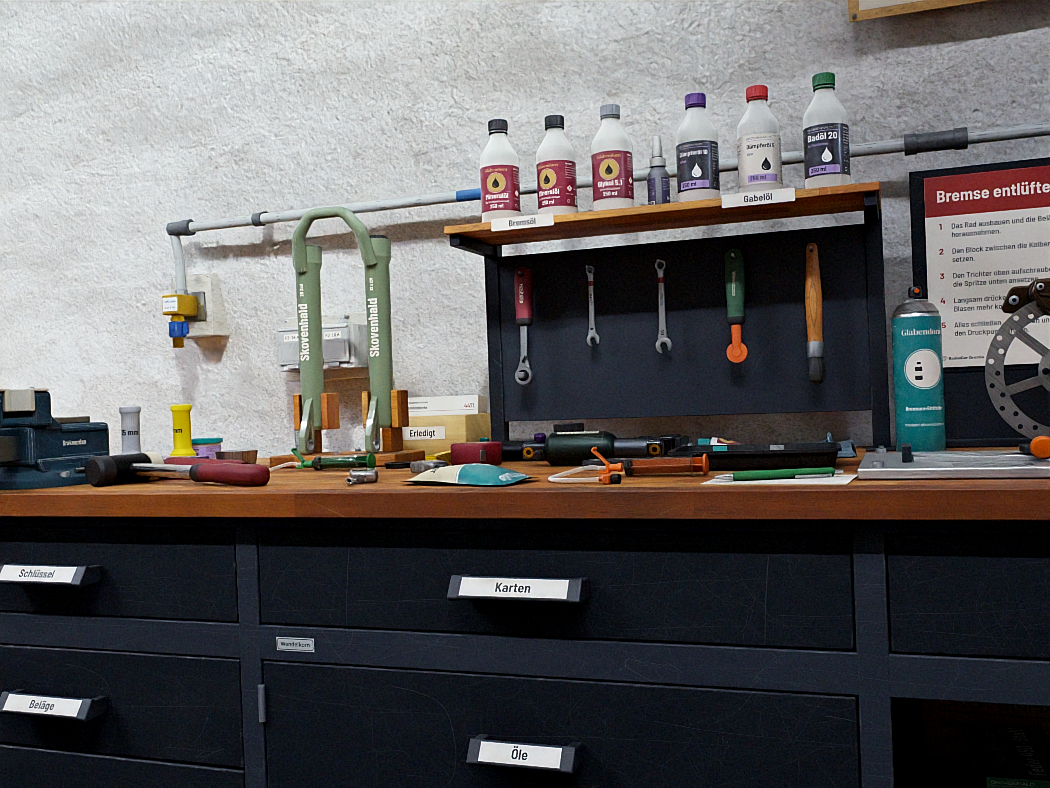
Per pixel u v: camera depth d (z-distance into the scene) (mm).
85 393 2239
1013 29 1491
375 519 1173
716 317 1595
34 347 2267
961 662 960
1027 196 1438
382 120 1836
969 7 1496
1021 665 942
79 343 2228
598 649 1083
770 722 1023
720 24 1608
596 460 1340
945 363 1512
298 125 1891
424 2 1737
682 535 1051
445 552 1144
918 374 1376
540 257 1694
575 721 1094
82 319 2218
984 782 1128
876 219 1486
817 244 1541
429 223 1874
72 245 2163
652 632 1063
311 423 1669
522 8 1691
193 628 1263
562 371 1684
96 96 2010
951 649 963
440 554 1146
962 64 1523
